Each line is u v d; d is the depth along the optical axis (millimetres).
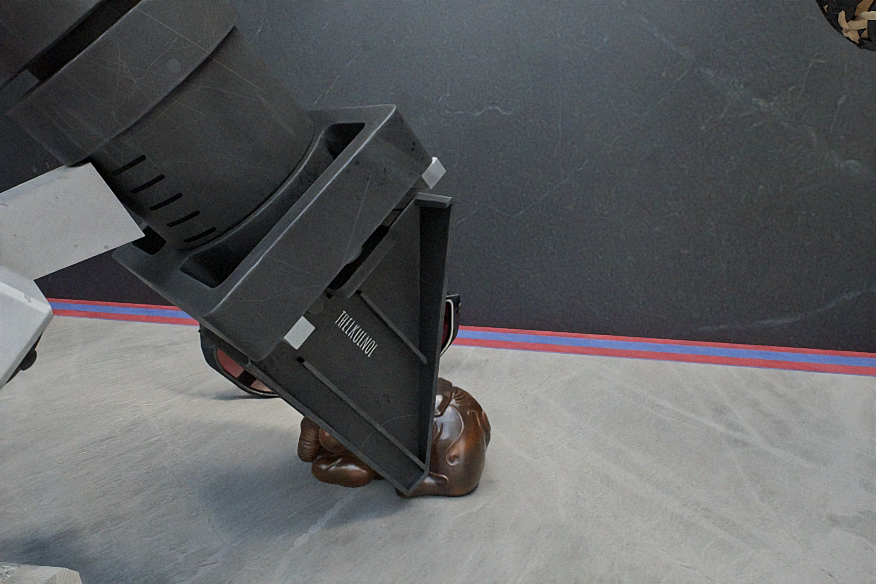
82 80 138
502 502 225
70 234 154
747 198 416
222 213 165
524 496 230
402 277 199
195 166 156
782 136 404
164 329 458
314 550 196
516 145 444
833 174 402
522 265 459
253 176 163
